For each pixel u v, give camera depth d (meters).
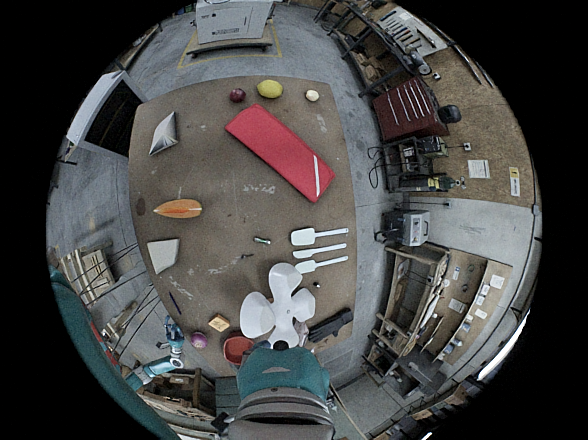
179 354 0.327
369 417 1.257
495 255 0.503
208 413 0.578
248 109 0.364
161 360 0.277
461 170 0.848
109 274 0.617
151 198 0.334
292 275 0.448
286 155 0.432
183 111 0.309
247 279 0.490
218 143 0.385
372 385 2.411
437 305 1.324
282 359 0.084
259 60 0.895
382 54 0.837
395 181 1.576
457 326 0.870
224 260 0.454
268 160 0.425
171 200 0.364
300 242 0.517
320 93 0.455
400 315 2.096
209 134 0.367
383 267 1.936
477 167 0.614
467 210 0.891
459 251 1.042
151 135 0.283
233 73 0.866
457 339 0.745
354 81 1.303
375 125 1.513
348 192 0.567
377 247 1.803
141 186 0.310
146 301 0.943
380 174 1.636
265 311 0.343
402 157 1.262
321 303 0.618
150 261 0.357
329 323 0.617
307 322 0.614
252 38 0.627
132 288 0.374
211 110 0.347
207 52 0.629
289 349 0.098
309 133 0.475
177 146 0.336
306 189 0.473
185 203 0.352
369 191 1.606
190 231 0.403
